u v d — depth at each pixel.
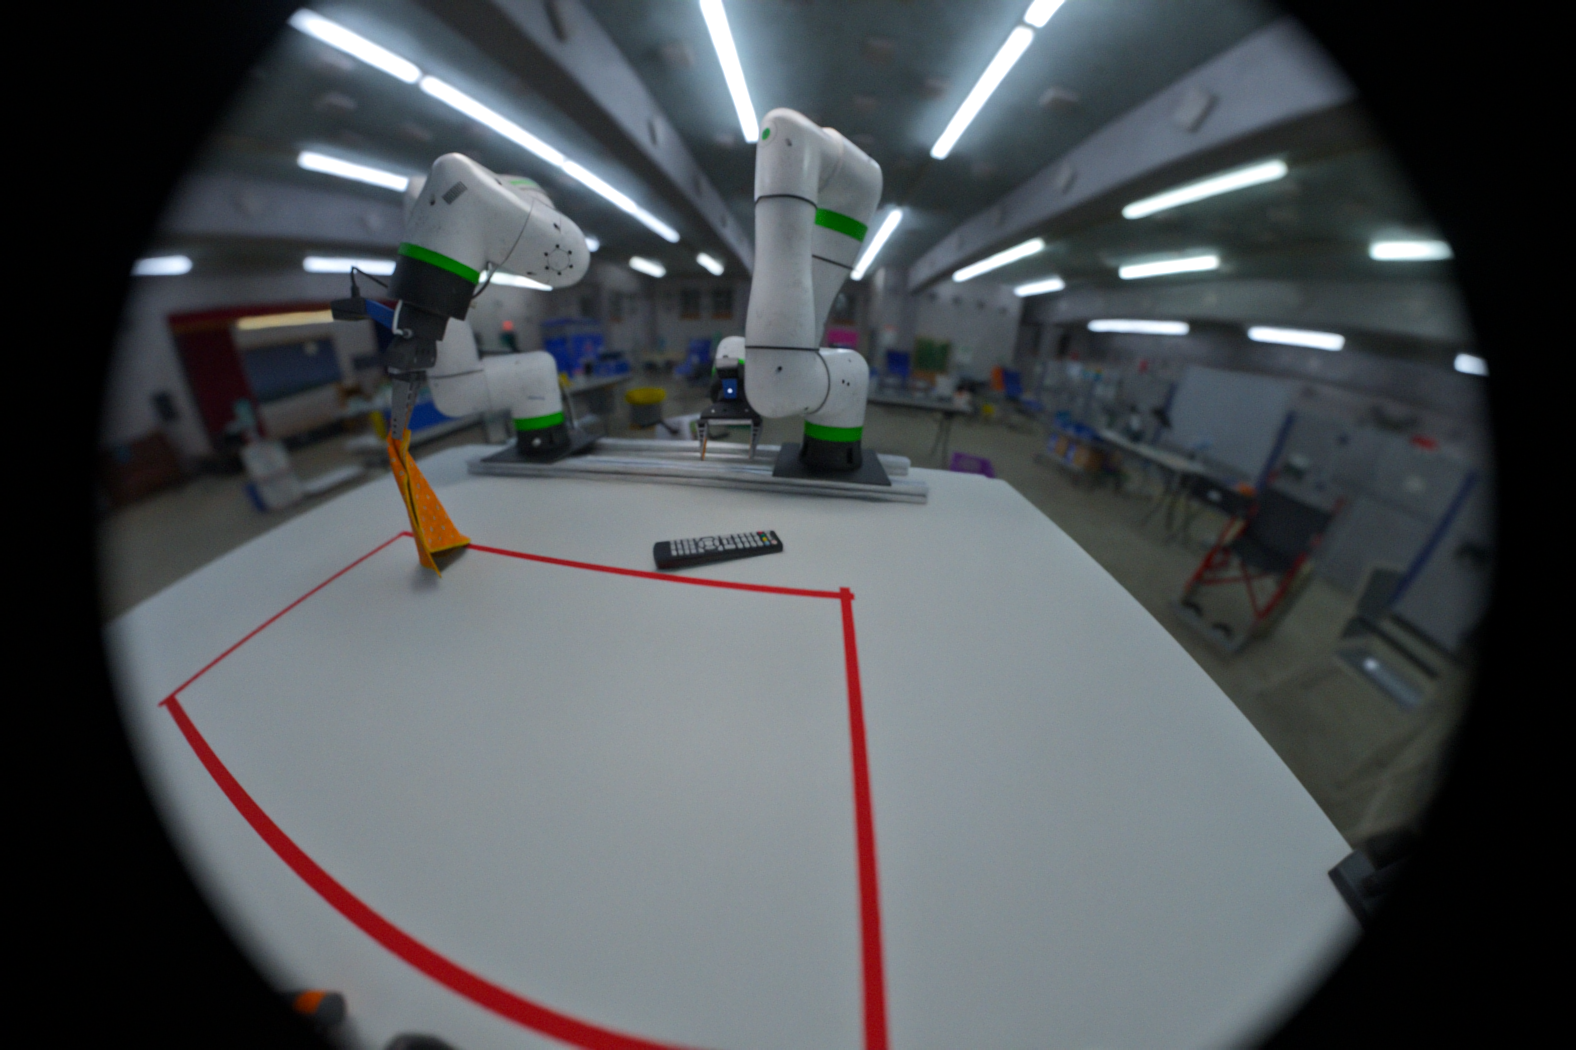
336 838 0.113
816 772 0.247
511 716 0.250
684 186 3.842
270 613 0.250
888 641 0.382
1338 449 1.834
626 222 6.414
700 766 0.244
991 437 5.679
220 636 0.187
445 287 0.271
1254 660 1.190
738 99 2.506
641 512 0.622
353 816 0.131
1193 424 2.671
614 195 4.676
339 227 2.451
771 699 0.308
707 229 5.573
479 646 0.310
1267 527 1.331
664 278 13.340
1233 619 1.513
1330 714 0.767
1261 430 1.915
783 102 2.704
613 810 0.201
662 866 0.173
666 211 5.998
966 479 0.900
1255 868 0.113
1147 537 2.566
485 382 0.623
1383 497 1.316
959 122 2.579
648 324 14.116
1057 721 0.278
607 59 1.686
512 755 0.219
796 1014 0.105
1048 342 10.106
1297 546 1.146
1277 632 1.348
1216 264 3.515
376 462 3.031
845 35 1.715
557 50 1.243
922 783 0.237
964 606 0.439
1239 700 1.000
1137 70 1.232
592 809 0.199
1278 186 1.418
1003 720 0.285
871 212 0.549
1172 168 1.555
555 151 3.111
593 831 0.185
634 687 0.303
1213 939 0.088
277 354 3.751
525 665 0.302
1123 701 0.287
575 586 0.424
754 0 1.387
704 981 0.117
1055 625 0.403
